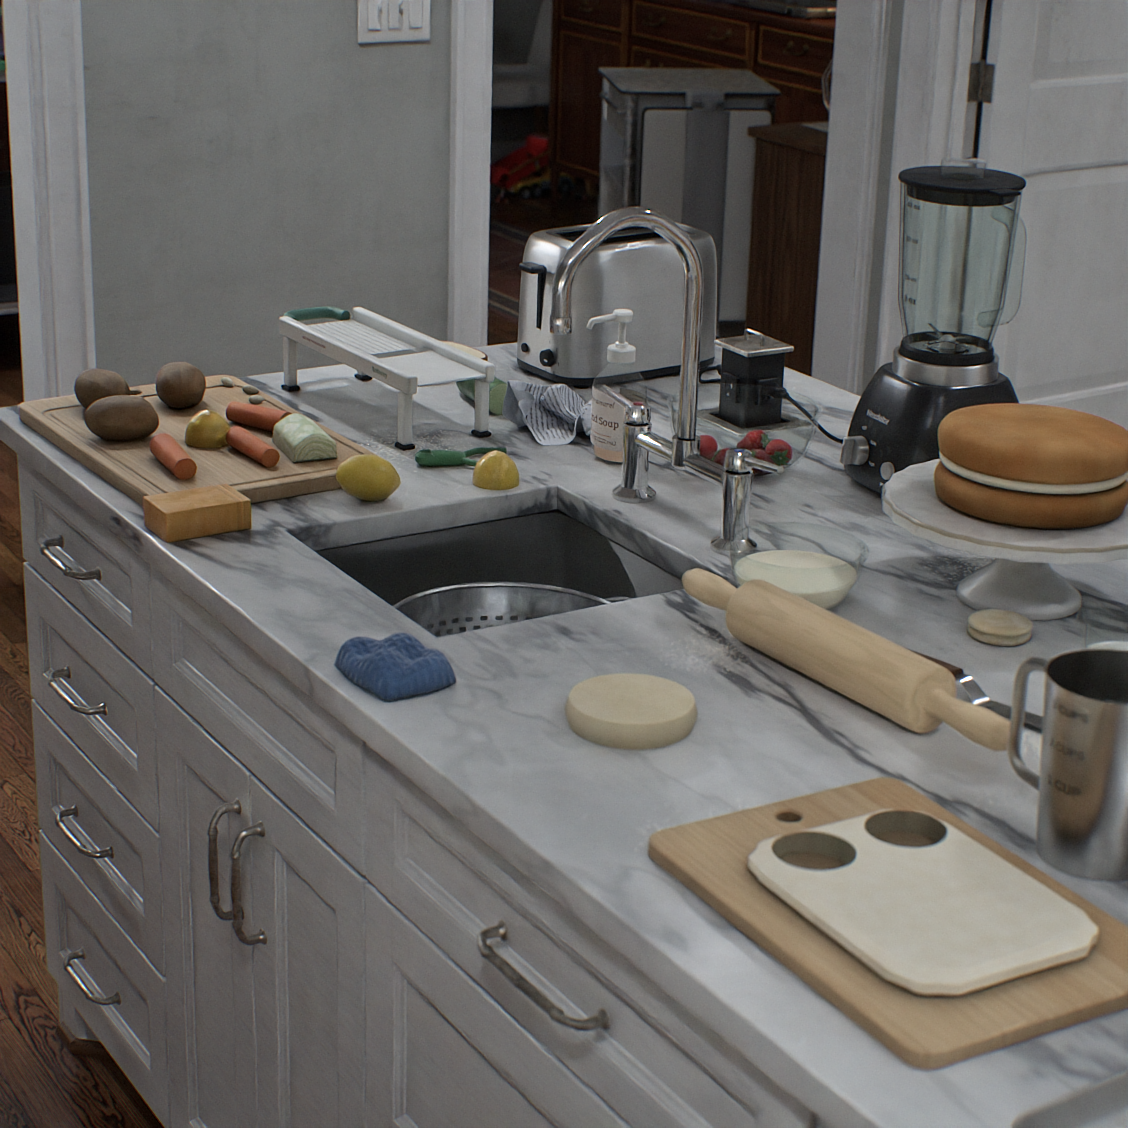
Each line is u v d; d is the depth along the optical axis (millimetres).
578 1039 1807
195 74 4295
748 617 2156
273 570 2353
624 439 2588
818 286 5447
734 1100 1633
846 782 1914
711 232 5953
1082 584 2388
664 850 1752
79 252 4263
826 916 1630
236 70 4336
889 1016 1532
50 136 4167
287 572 2349
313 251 4546
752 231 5842
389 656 2056
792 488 2665
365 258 4614
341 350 2847
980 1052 1515
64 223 4234
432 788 1926
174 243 4381
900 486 2335
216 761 2414
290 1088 2403
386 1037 2139
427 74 4557
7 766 3971
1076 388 5546
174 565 2381
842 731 2013
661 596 2316
